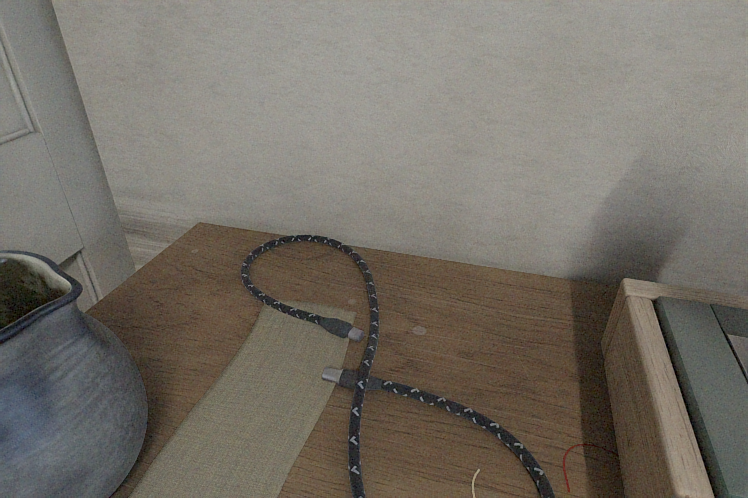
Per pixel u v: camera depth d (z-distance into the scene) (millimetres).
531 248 513
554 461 317
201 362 393
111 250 710
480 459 318
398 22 436
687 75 395
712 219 447
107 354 271
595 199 468
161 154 588
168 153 584
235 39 487
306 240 553
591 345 411
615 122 428
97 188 669
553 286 483
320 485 302
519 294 472
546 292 475
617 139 435
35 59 555
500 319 440
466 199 506
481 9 413
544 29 407
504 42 421
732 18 368
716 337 309
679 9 375
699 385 275
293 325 431
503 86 439
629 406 311
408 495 297
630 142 433
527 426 341
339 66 472
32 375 233
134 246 684
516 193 487
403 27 437
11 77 539
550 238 501
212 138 555
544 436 334
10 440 225
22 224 567
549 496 288
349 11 443
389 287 481
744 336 312
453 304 458
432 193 513
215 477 306
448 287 482
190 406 355
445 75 448
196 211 619
